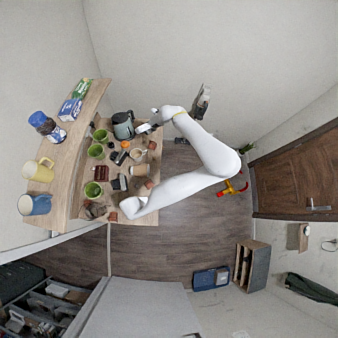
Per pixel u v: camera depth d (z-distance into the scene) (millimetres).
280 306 601
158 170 915
